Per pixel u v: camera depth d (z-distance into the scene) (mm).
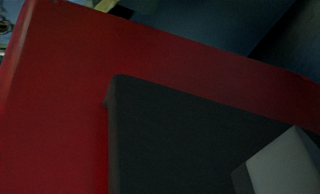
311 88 149
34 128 94
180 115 100
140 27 148
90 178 87
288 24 296
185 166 86
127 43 137
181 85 126
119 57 128
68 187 84
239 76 141
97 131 99
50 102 102
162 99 103
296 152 57
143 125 93
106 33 138
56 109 101
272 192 55
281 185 55
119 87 102
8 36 198
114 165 81
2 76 106
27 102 100
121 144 86
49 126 96
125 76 106
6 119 94
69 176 86
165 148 89
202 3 248
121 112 94
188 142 93
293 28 291
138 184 79
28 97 102
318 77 260
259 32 263
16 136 90
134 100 99
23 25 127
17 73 108
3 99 99
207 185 84
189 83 128
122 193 76
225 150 94
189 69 135
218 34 258
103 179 88
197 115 102
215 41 261
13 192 79
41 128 95
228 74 140
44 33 127
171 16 252
